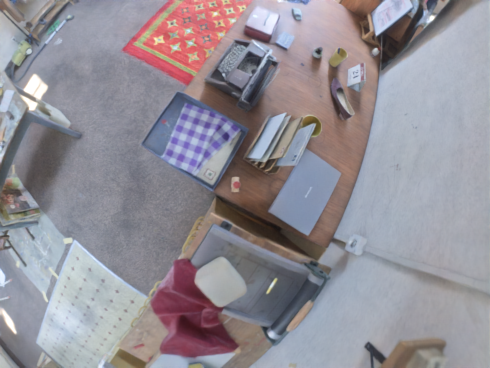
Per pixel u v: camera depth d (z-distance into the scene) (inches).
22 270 44.17
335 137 33.01
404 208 16.44
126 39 76.15
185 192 58.01
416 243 11.48
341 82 36.48
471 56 9.77
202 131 28.91
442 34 16.20
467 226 5.96
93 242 52.22
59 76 71.93
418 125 19.92
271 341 15.14
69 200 56.36
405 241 13.29
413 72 24.31
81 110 66.60
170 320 20.31
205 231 25.30
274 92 35.75
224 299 17.89
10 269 42.88
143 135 63.47
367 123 33.71
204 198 57.44
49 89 70.12
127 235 53.58
